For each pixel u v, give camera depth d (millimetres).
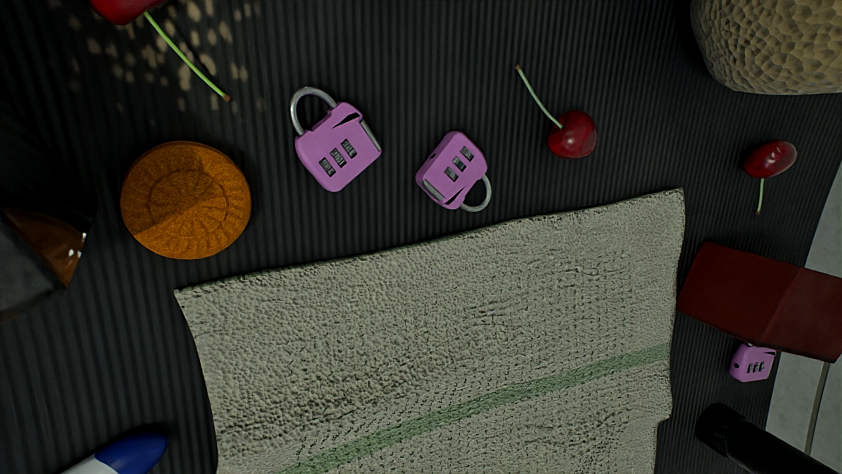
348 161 213
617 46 269
